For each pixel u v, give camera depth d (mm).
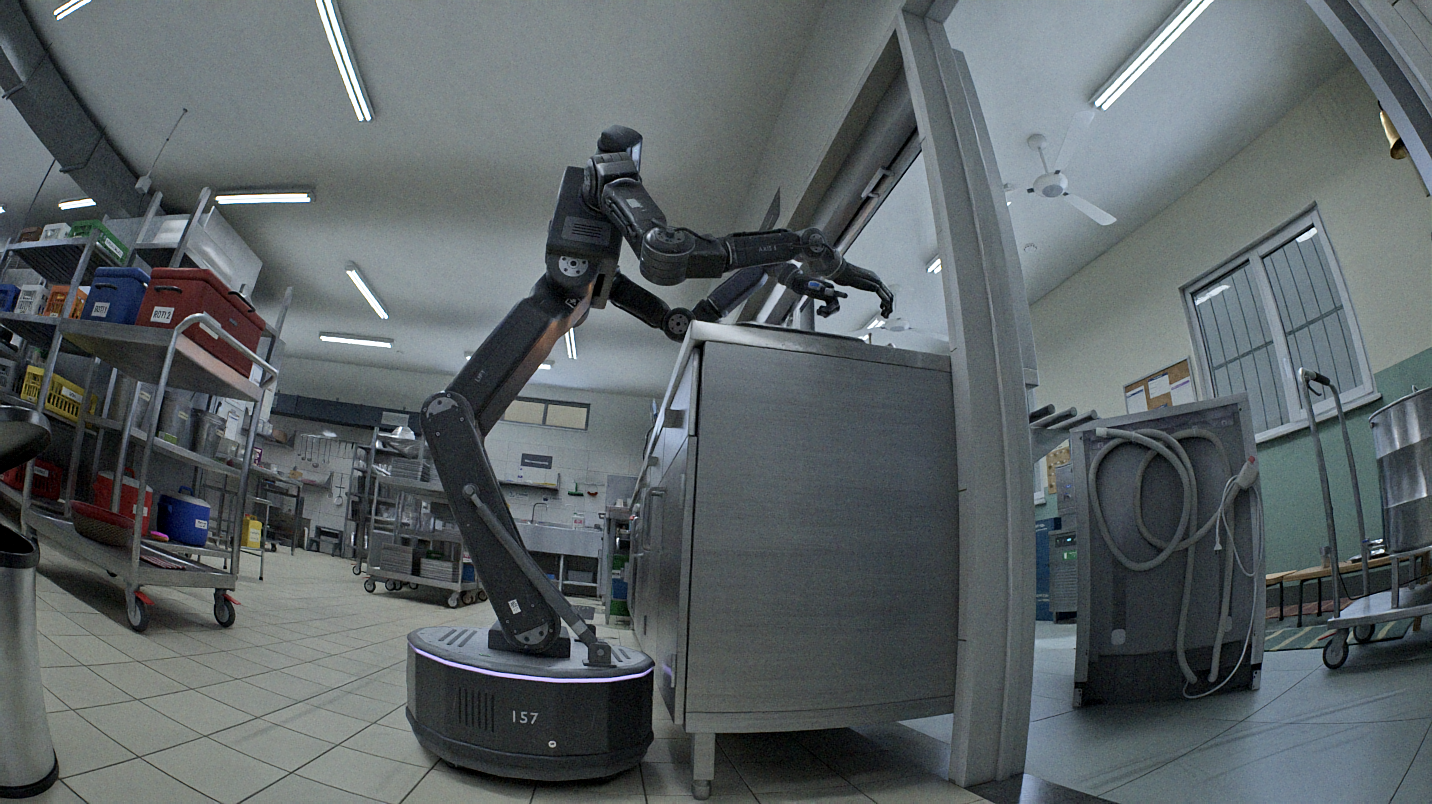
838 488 1048
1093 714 1199
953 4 1450
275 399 6926
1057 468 4147
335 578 3746
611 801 803
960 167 1306
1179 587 1226
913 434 1116
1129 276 3899
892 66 1719
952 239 1219
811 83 2505
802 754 1151
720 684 896
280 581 2670
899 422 1117
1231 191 2792
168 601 1187
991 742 894
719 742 1238
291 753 618
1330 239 2038
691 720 865
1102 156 3117
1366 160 1609
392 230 4304
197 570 1215
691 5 2414
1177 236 3360
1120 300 4003
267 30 2033
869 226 4260
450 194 3890
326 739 741
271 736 646
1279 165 2329
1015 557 1006
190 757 422
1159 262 3561
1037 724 1214
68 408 1210
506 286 5362
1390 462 800
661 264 980
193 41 1847
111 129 2152
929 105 1360
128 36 1495
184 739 460
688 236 1001
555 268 1188
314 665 1208
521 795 760
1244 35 1812
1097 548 1429
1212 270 3079
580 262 1210
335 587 3166
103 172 2252
